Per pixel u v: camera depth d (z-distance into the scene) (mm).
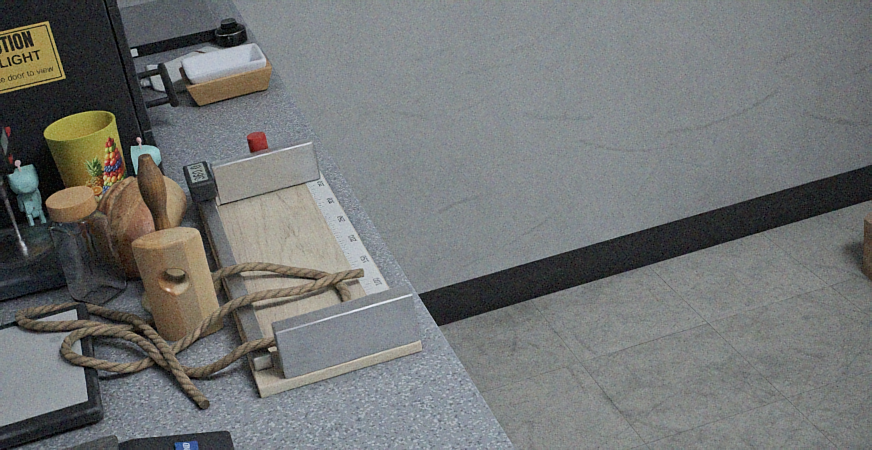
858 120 2838
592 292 2762
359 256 1204
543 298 2770
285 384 1030
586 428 2330
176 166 1504
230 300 1164
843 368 2381
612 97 2608
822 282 2662
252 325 1090
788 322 2546
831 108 2798
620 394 2410
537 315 2710
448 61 2454
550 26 2489
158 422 1021
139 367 1090
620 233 2772
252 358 1050
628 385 2432
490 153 2577
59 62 1350
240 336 1120
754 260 2784
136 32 1974
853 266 2701
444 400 990
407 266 2638
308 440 969
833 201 2917
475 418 963
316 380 1038
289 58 2349
